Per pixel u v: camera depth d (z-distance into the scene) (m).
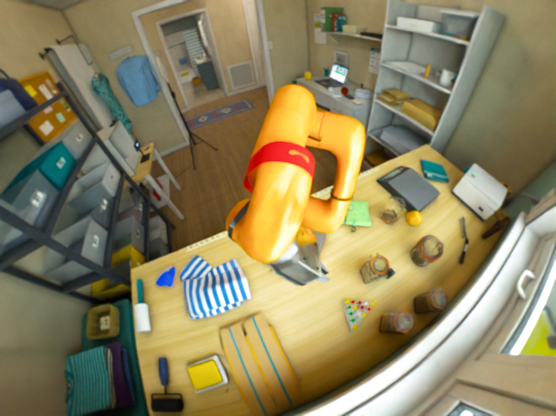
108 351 0.494
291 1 1.830
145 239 1.229
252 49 3.482
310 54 2.504
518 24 0.430
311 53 2.469
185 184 2.294
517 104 0.630
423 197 0.685
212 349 0.483
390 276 0.541
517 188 0.793
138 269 0.680
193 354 0.472
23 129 0.612
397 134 1.530
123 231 1.299
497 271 0.341
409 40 1.090
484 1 0.504
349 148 0.335
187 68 6.263
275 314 0.544
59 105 0.928
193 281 0.605
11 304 0.369
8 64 0.487
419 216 0.615
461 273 0.505
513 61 0.546
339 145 0.344
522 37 0.446
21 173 0.558
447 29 0.758
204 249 0.719
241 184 2.163
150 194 1.831
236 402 0.375
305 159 0.241
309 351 0.460
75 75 1.043
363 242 0.660
